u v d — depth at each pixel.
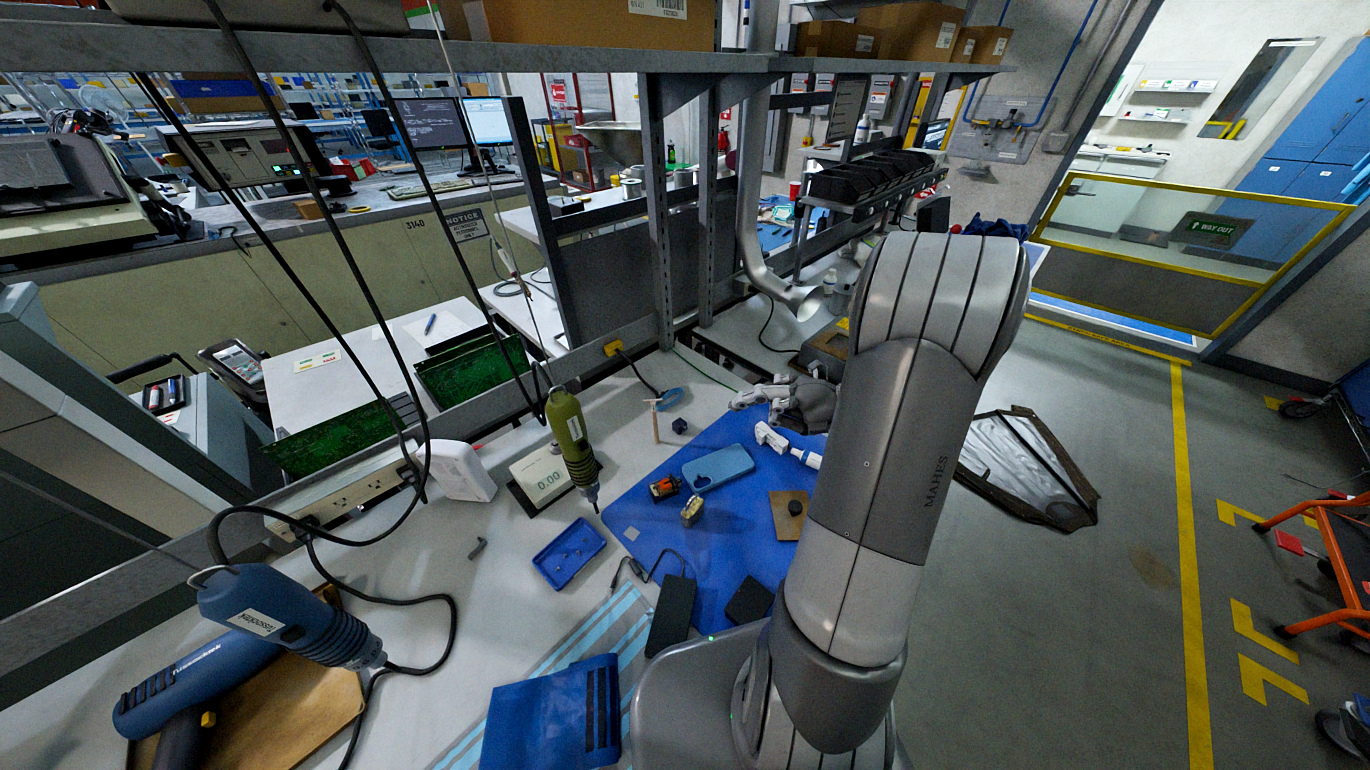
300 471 0.749
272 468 1.050
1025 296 0.233
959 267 0.233
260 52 0.260
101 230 1.533
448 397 0.901
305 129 2.022
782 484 0.790
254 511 0.304
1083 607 1.398
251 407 1.502
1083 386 2.385
